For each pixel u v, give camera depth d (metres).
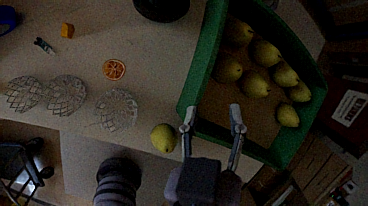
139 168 0.601
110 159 0.586
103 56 0.259
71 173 0.702
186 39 0.203
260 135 0.280
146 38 0.221
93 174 0.678
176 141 0.302
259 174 1.165
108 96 0.320
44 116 0.380
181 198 0.069
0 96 0.347
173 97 0.294
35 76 0.302
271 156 0.274
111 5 0.179
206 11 0.136
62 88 0.315
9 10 0.137
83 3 0.177
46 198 2.379
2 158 1.408
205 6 0.135
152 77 0.274
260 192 1.296
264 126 0.260
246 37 0.108
